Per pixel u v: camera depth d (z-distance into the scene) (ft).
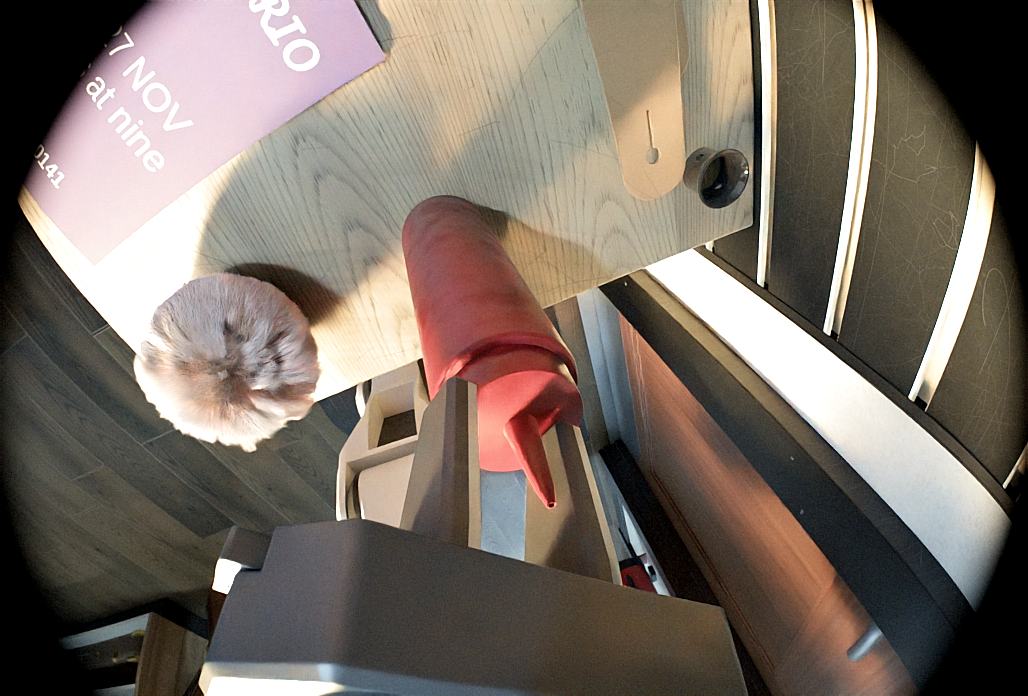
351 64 0.695
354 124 0.768
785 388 1.374
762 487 2.422
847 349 0.956
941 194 0.597
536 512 0.449
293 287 0.919
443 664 0.207
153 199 0.737
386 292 0.978
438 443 0.380
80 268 0.772
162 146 0.691
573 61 0.789
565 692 0.230
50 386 3.417
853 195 0.794
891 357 0.837
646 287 2.029
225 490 4.634
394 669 0.194
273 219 0.829
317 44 0.665
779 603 2.730
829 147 0.783
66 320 3.152
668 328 1.920
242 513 4.901
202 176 0.739
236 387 0.754
